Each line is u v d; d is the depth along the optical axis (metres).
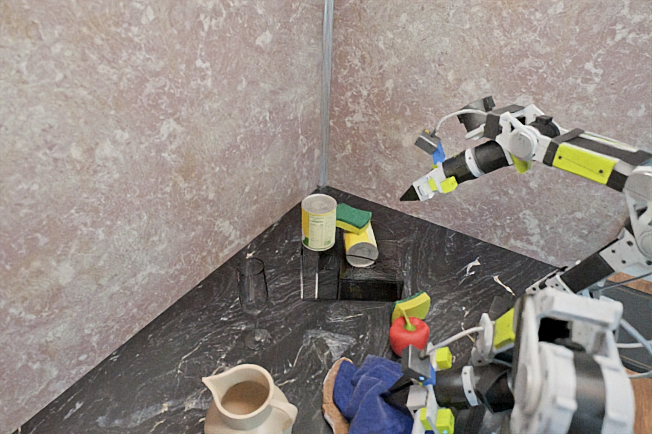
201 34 0.807
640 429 1.651
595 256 0.659
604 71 0.872
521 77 0.960
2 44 0.544
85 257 0.754
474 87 1.027
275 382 0.839
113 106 0.703
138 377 0.840
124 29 0.675
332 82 1.235
